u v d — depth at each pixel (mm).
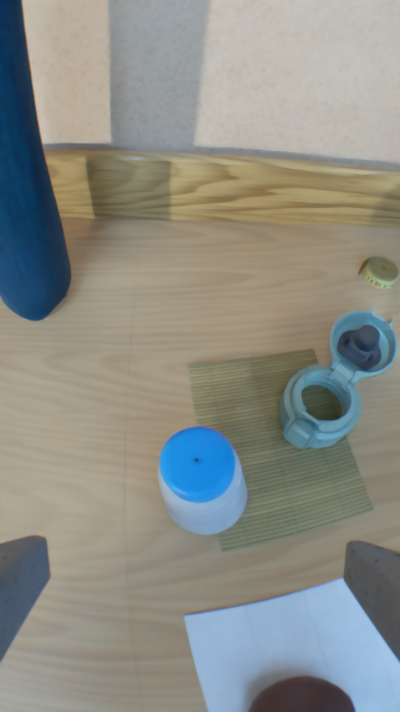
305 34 356
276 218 480
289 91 400
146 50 343
